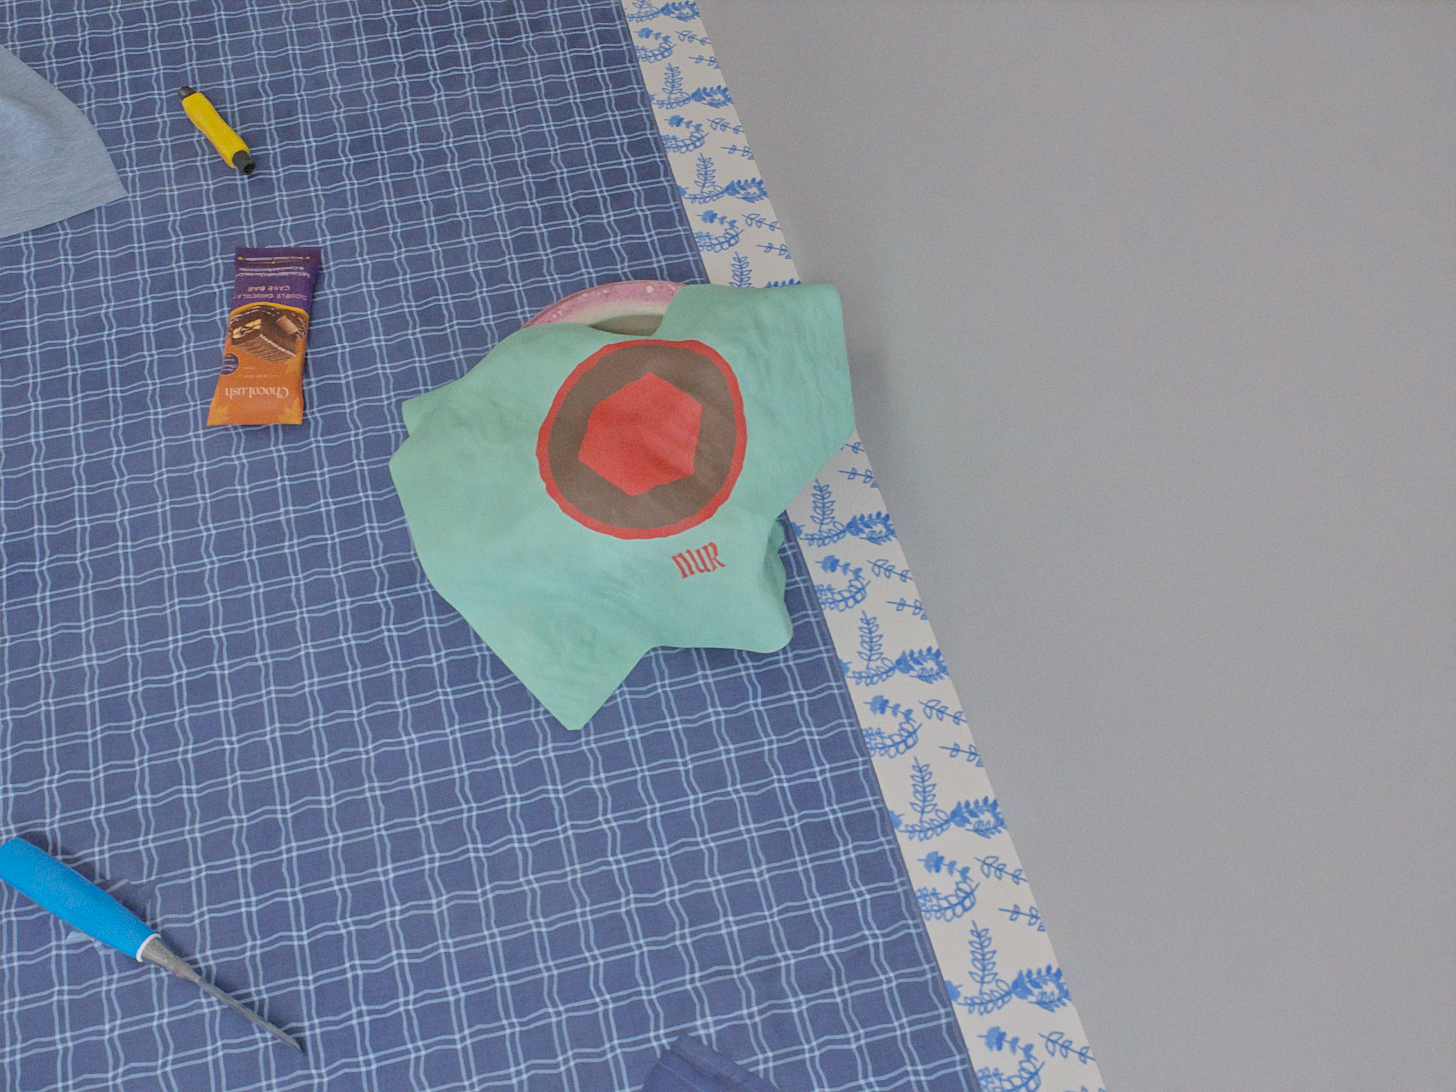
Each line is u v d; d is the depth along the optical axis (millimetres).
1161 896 895
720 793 1168
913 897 1129
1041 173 849
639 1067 1061
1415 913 636
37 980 1082
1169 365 748
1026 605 1017
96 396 1346
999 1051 1074
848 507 1306
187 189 1476
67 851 1131
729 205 1484
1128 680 877
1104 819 959
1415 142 534
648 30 1610
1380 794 643
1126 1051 1007
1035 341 908
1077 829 1010
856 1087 1058
